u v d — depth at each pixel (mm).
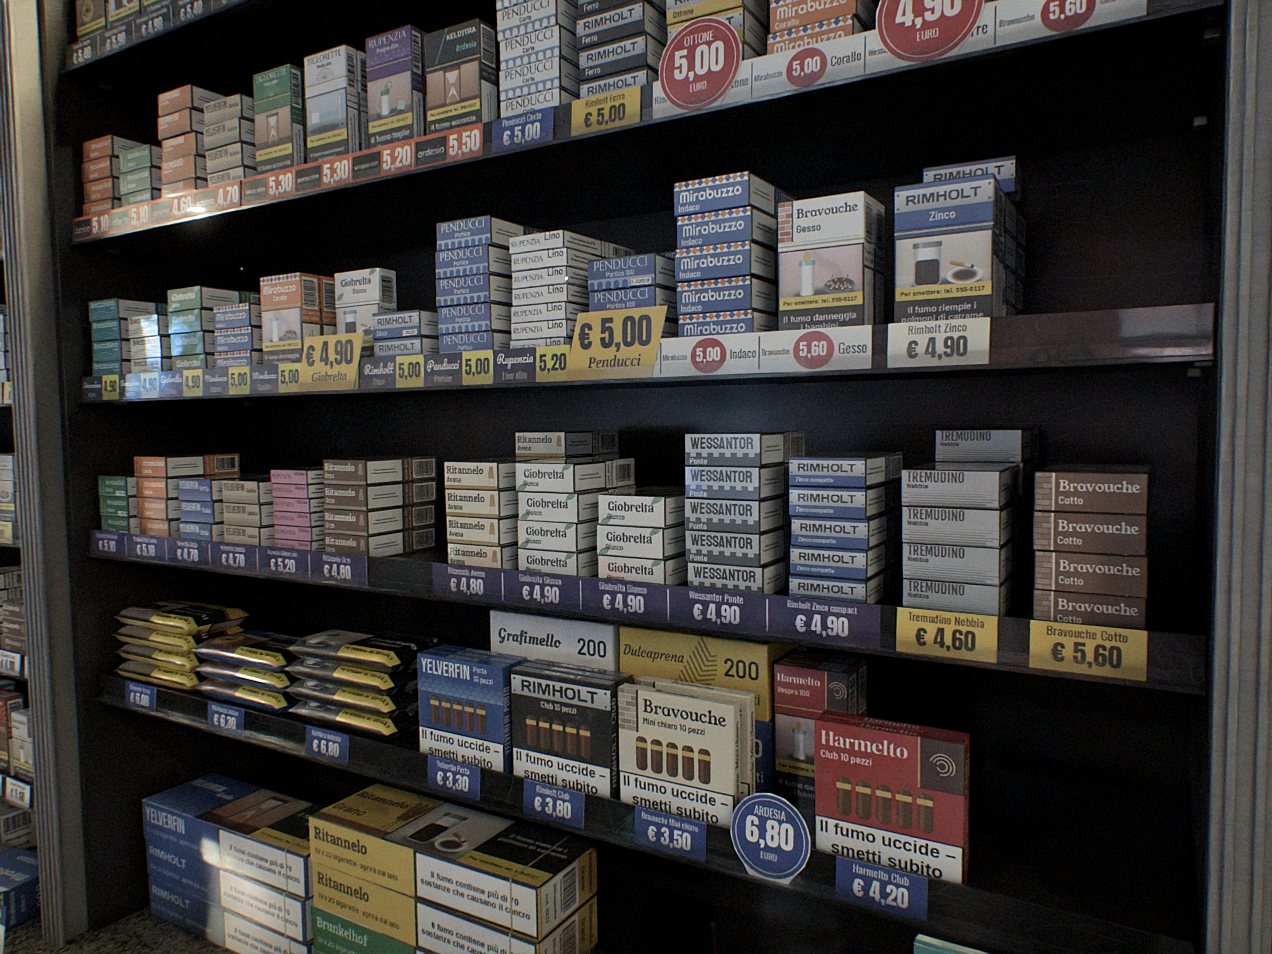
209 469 955
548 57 643
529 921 735
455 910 777
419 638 829
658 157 680
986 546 507
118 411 1006
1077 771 698
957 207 507
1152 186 651
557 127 633
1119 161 660
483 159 662
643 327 605
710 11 575
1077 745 699
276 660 854
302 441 1145
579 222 901
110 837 1008
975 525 510
